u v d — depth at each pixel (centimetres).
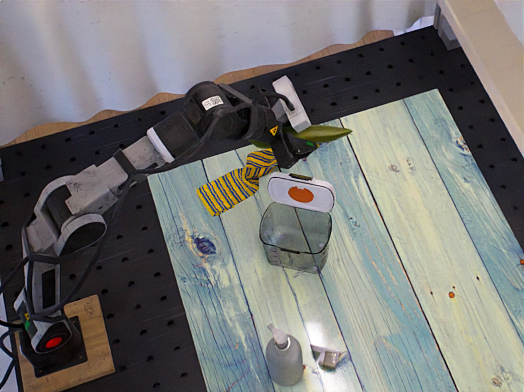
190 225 173.3
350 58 195.3
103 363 157.6
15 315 164.3
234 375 157.5
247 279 167.1
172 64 181.7
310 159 181.1
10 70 170.5
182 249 170.6
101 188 127.0
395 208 174.9
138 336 161.8
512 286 166.0
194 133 128.1
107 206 129.3
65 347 153.5
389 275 167.3
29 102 179.7
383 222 173.3
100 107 187.4
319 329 161.8
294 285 166.4
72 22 164.4
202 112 127.2
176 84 187.5
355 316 163.0
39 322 143.9
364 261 168.9
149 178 179.1
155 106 188.8
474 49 64.7
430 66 193.9
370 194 176.6
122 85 181.0
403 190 177.1
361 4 188.4
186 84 188.2
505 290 165.6
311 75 192.9
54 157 182.3
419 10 198.3
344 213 174.4
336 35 194.9
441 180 178.2
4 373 159.0
